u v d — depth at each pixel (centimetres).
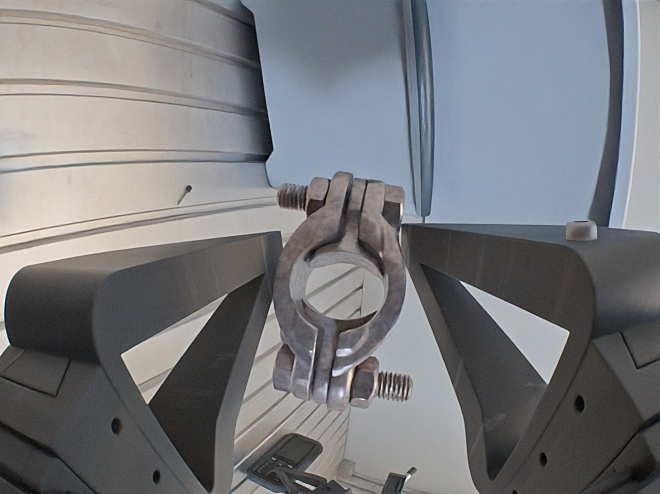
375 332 8.2
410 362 68.7
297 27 27.1
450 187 27.5
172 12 22.2
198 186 29.3
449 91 23.6
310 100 30.4
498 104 22.1
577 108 18.7
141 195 24.1
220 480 5.5
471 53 21.2
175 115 25.5
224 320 7.8
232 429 6.4
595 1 13.7
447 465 68.0
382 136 28.5
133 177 23.1
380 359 71.8
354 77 27.1
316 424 62.0
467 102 23.3
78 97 17.5
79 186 19.1
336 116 29.9
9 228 14.7
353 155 31.0
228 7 27.3
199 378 6.5
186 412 5.8
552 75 18.7
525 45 18.7
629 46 12.9
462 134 24.8
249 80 32.5
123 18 18.5
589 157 19.8
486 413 5.4
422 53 21.6
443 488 69.3
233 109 33.0
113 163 21.4
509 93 21.2
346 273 64.0
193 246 6.1
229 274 6.7
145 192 24.4
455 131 25.0
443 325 7.4
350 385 8.2
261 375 42.3
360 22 24.2
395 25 23.0
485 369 6.1
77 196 19.1
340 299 61.5
